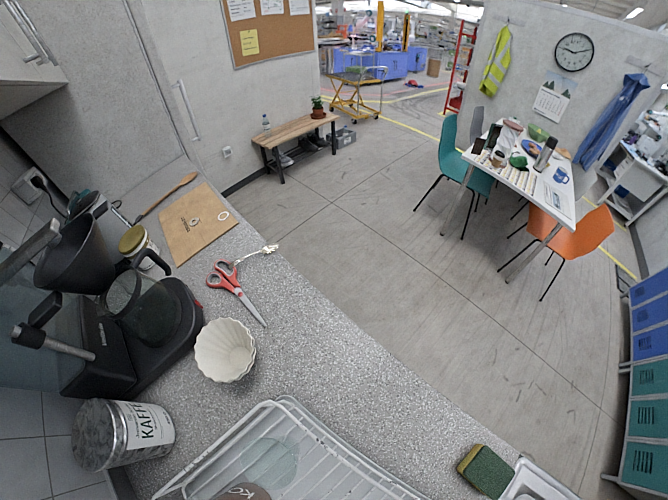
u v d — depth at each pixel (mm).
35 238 139
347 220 1822
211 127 1516
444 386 1083
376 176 2158
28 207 332
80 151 500
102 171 615
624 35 552
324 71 5153
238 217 607
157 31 756
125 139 630
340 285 1495
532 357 1095
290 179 2159
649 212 1451
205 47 1043
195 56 1042
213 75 1236
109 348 277
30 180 325
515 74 1356
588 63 821
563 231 1157
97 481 162
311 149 2146
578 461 624
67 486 121
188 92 1189
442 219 1821
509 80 1438
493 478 210
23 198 314
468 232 1736
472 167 1180
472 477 219
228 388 354
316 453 287
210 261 523
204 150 1597
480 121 1759
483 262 1561
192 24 868
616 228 1788
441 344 1234
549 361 1053
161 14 702
